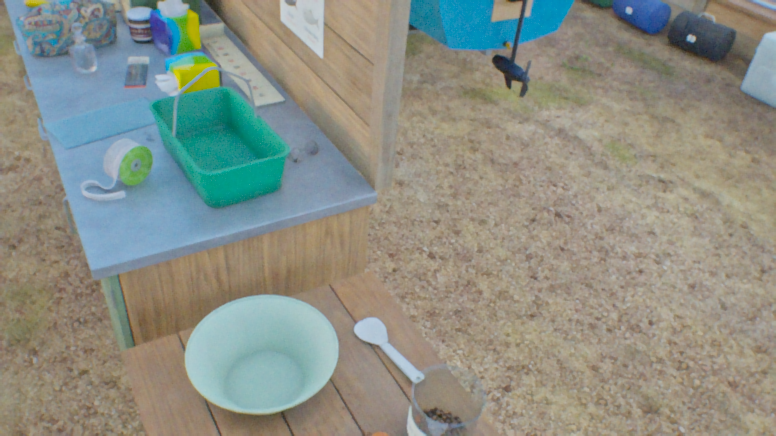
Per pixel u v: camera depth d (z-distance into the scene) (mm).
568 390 2254
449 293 2587
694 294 2696
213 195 1505
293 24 1835
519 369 2311
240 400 1295
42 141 3208
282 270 1675
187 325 1619
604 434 2125
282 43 1949
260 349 1394
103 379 2141
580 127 3749
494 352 2364
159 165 1663
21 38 2180
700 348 2459
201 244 1454
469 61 4350
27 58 2070
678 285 2732
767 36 4085
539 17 3760
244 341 1380
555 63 4434
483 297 2584
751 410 2248
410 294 2566
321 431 1260
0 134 3228
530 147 3528
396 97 1505
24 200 2838
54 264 2543
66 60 2080
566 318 2528
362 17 1478
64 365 2173
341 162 1739
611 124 3807
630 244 2926
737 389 2316
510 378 2276
